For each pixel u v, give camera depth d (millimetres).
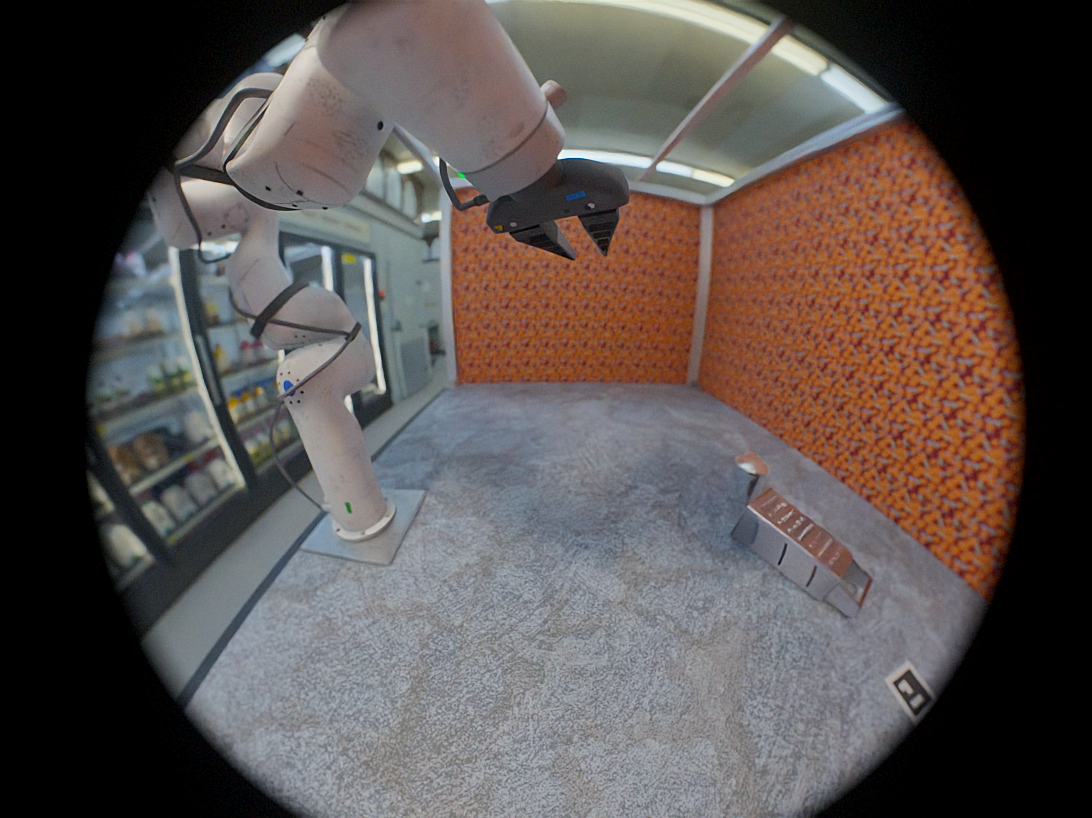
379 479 548
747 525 373
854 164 303
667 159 2751
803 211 510
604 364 1284
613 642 261
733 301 946
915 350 300
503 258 1060
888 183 248
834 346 520
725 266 955
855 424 471
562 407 987
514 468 616
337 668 191
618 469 615
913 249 252
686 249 1063
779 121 1408
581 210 185
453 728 165
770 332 767
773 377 776
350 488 349
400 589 311
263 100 70
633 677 219
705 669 215
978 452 180
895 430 360
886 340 367
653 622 281
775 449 688
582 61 1237
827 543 283
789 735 124
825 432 569
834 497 458
